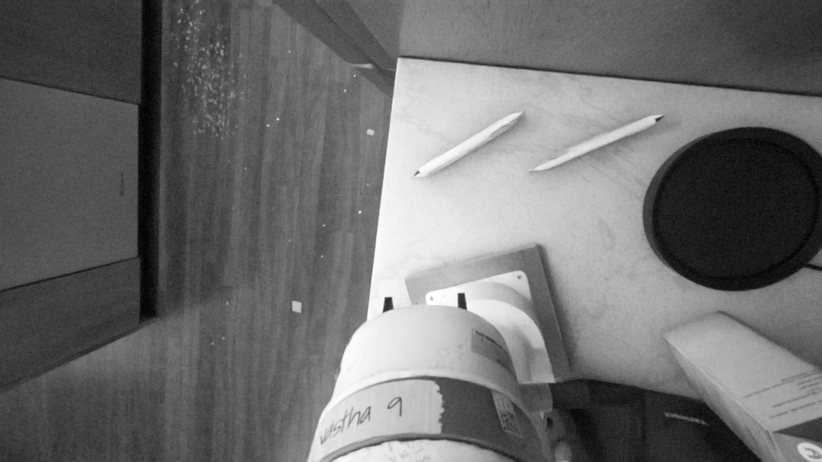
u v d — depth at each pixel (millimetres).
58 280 1244
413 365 133
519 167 465
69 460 1917
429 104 472
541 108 451
